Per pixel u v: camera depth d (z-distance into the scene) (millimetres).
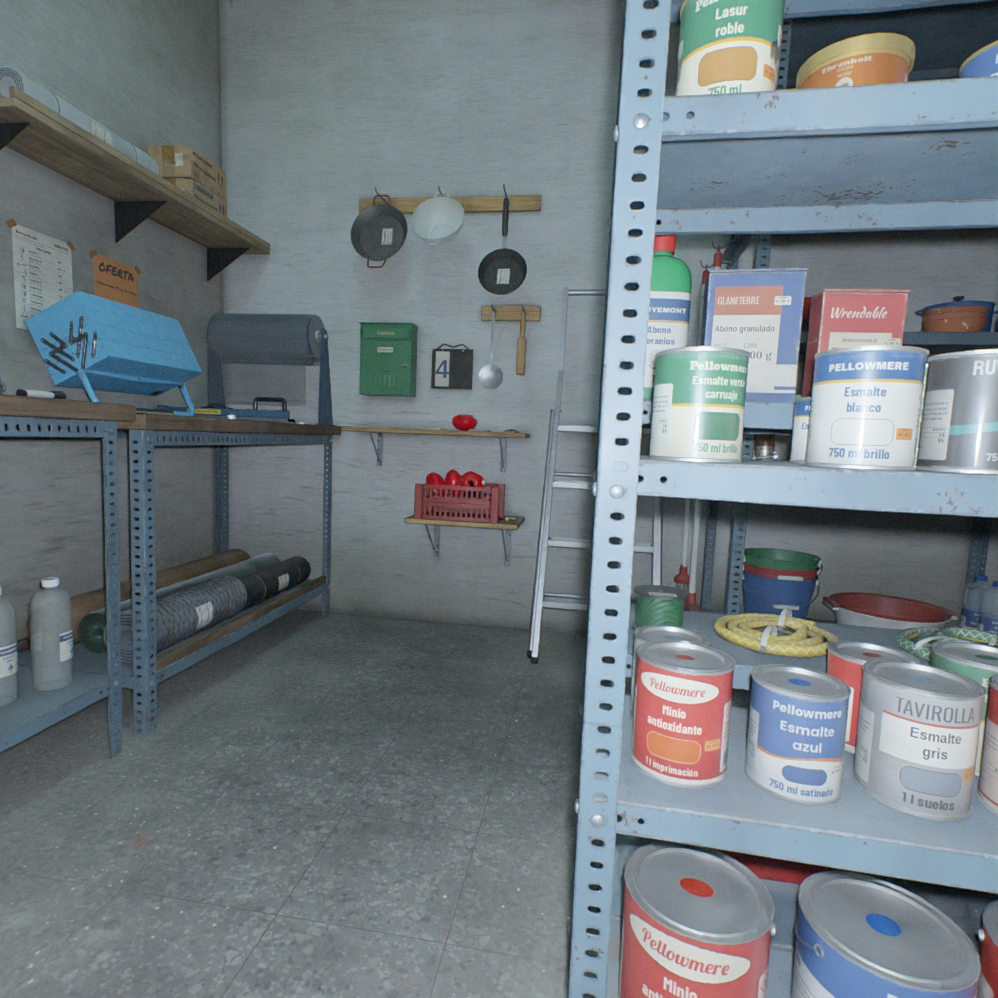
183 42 2553
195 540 2789
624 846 1171
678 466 629
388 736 1765
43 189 1960
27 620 1871
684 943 724
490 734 1800
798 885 1092
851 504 605
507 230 2551
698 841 662
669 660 734
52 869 1206
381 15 2658
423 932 1082
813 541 2569
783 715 687
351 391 2836
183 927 1077
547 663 2386
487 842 1324
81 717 1817
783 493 615
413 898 1159
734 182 785
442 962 1024
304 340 2605
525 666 2345
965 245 2383
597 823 671
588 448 2684
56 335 1902
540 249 2639
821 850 642
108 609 1559
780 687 693
